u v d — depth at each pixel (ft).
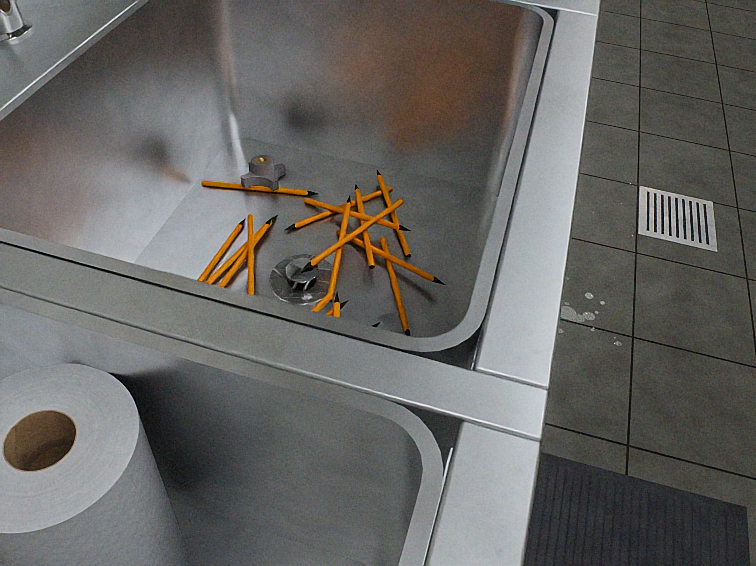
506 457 1.132
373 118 2.941
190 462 1.682
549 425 4.399
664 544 3.831
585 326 4.999
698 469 4.196
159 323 1.310
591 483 4.094
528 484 1.098
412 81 2.739
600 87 7.422
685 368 4.751
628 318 5.066
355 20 2.608
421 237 2.813
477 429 1.168
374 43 2.660
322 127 3.068
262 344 1.283
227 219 2.855
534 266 1.451
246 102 3.094
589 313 5.089
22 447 1.347
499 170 2.919
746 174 6.396
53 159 2.039
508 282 1.416
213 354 1.265
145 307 1.337
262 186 2.977
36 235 2.047
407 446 1.196
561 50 2.139
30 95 1.874
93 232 2.342
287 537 1.907
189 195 2.958
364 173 3.102
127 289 1.369
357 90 2.856
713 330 5.006
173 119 2.691
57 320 1.309
